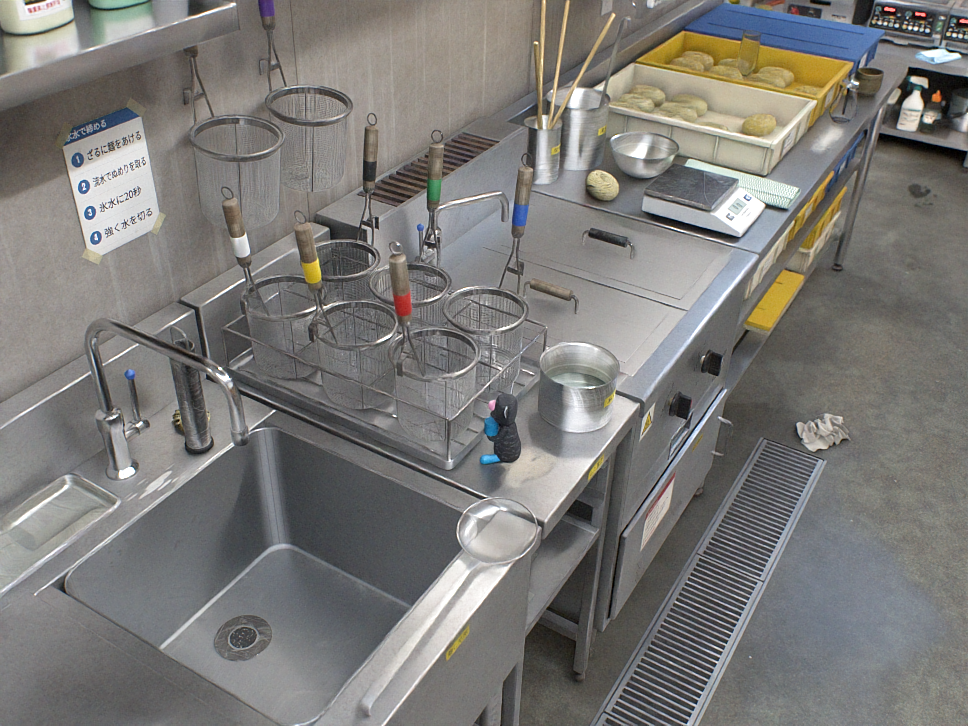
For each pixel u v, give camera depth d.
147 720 1.164
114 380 1.560
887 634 2.319
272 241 1.872
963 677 2.222
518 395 1.707
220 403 1.697
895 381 3.174
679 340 1.895
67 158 1.409
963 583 2.458
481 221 2.295
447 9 2.132
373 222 1.918
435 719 1.368
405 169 2.148
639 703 2.147
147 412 1.649
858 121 2.886
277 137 1.582
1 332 1.410
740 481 2.757
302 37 1.760
